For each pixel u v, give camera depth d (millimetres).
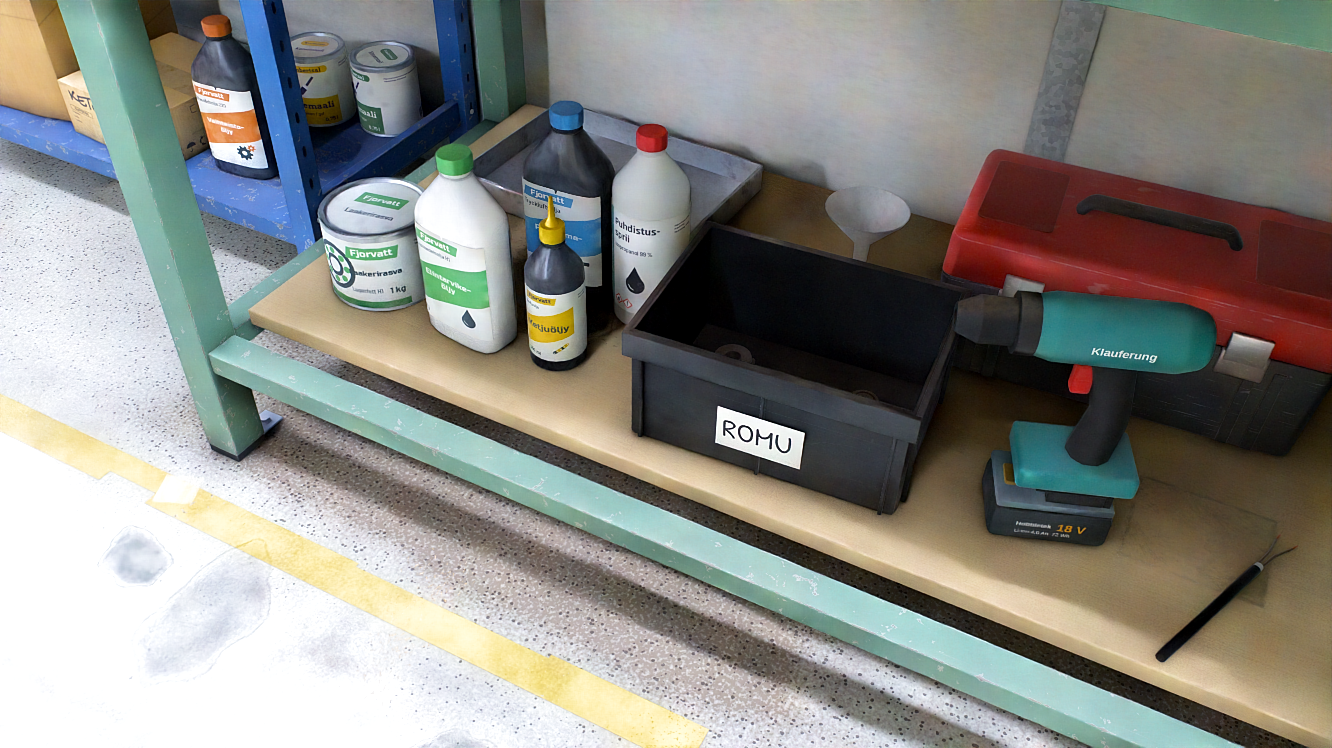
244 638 1230
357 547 1330
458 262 1215
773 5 1518
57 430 1463
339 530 1349
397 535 1345
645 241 1246
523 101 1749
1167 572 1076
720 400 1116
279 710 1165
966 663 1018
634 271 1276
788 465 1124
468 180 1180
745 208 1537
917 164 1555
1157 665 996
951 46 1436
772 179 1596
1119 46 1340
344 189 1353
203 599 1268
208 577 1291
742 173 1572
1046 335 953
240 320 1361
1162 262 1151
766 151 1659
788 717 1174
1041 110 1425
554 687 1193
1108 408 1005
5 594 1266
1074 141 1433
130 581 1284
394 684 1191
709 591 1295
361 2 1861
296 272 1437
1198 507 1140
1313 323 1090
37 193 1884
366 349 1292
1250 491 1159
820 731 1163
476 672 1205
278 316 1334
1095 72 1370
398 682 1193
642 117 1729
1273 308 1101
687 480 1150
